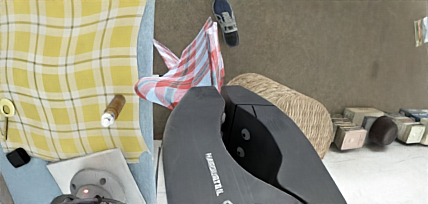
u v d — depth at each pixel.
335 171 1.069
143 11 0.300
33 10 0.266
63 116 0.333
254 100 0.123
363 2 1.214
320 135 0.844
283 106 0.771
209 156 0.084
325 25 1.234
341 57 1.327
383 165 1.124
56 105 0.324
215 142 0.091
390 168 1.092
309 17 1.202
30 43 0.282
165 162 0.081
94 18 0.291
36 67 0.297
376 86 1.460
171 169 0.078
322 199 0.072
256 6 1.138
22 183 0.363
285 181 0.078
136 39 0.312
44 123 0.330
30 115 0.321
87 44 0.302
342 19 1.236
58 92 0.318
